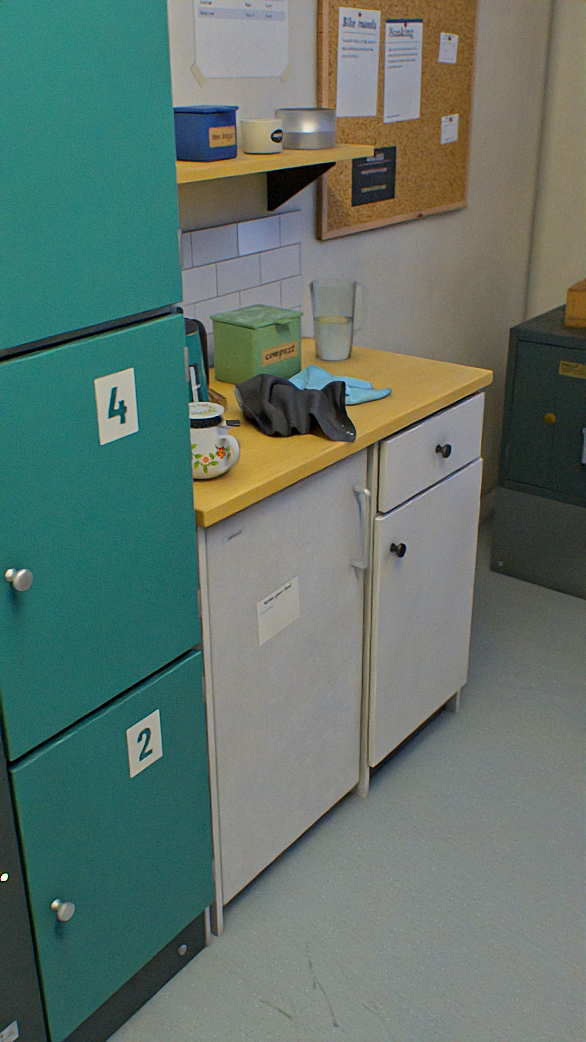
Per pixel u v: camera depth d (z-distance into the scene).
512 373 3.057
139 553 1.493
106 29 1.219
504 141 3.144
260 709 1.905
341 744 2.194
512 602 3.156
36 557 1.335
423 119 2.727
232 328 2.128
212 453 1.668
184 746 1.701
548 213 3.401
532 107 3.232
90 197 1.260
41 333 1.251
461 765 2.442
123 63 1.251
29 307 1.227
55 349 1.277
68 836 1.523
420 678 2.367
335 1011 1.824
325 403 1.924
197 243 2.181
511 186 3.253
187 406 1.498
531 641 2.948
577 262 3.396
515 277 3.436
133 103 1.278
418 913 2.027
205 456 1.665
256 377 1.963
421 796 2.342
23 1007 1.544
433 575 2.287
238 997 1.853
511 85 3.092
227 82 2.147
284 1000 1.846
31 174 1.184
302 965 1.915
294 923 2.007
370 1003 1.839
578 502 3.066
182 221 2.144
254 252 2.334
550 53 3.227
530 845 2.197
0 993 1.496
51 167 1.203
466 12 2.763
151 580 1.530
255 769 1.944
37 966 1.556
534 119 3.262
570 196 3.337
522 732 2.558
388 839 2.216
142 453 1.446
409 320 2.965
